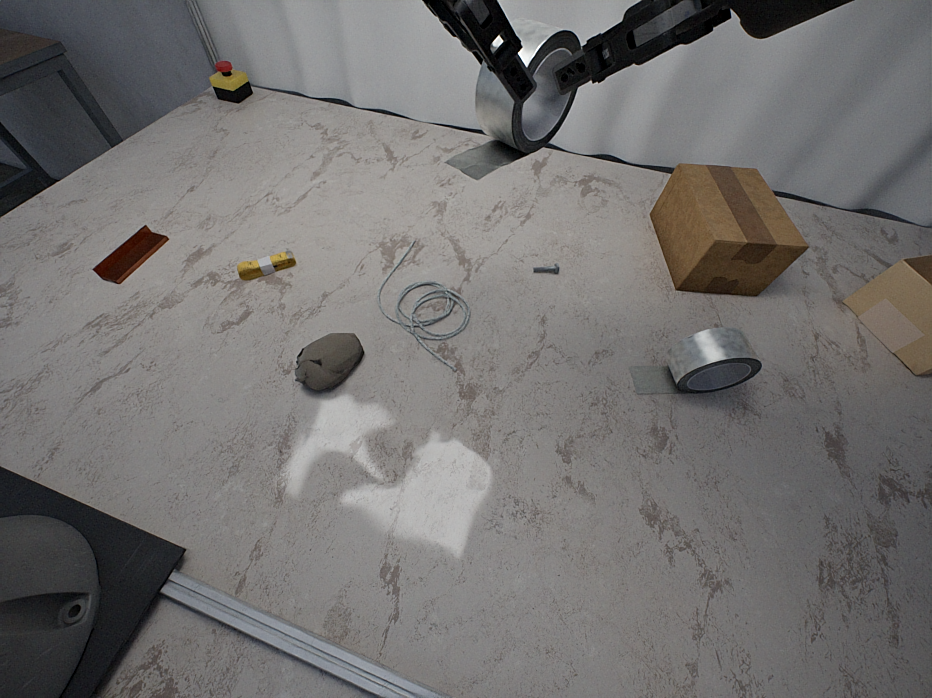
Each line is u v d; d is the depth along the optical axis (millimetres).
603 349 619
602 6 730
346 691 377
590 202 839
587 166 920
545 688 383
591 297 681
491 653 397
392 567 437
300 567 435
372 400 554
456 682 383
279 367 580
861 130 754
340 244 738
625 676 390
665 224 749
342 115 1020
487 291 681
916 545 469
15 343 589
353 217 784
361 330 624
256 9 946
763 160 843
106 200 789
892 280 619
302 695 374
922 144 734
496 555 448
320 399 553
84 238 724
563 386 578
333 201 812
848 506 492
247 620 392
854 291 711
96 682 355
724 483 504
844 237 800
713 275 659
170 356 585
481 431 533
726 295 695
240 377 568
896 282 614
